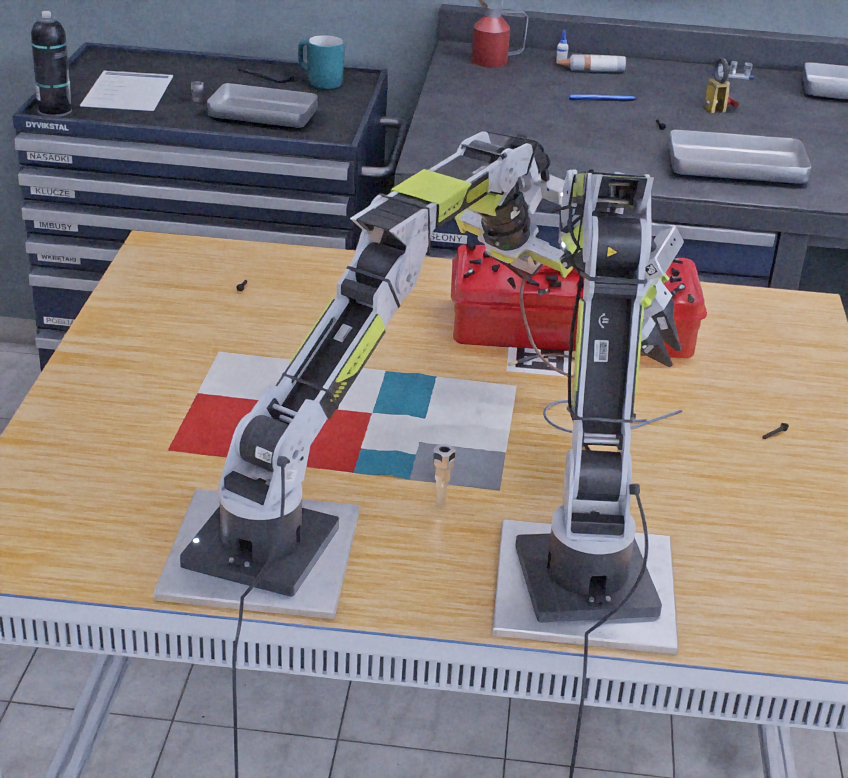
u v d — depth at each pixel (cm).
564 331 213.8
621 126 276.8
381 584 167.4
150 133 282.4
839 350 220.6
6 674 268.9
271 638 159.0
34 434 189.6
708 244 257.1
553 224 254.4
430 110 278.5
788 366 215.6
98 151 282.0
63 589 163.6
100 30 325.2
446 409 200.2
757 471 191.5
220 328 216.0
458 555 172.8
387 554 172.2
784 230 250.8
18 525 173.1
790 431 200.3
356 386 204.0
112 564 167.8
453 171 182.6
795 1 306.1
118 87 301.7
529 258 199.9
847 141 276.6
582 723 266.3
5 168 345.6
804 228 250.2
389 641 159.6
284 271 232.8
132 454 186.9
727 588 170.3
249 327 216.7
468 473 187.3
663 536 176.1
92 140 283.7
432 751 258.3
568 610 161.1
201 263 233.6
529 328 213.7
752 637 163.1
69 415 193.8
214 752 255.3
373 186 313.6
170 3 320.3
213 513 172.6
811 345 221.5
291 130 286.9
